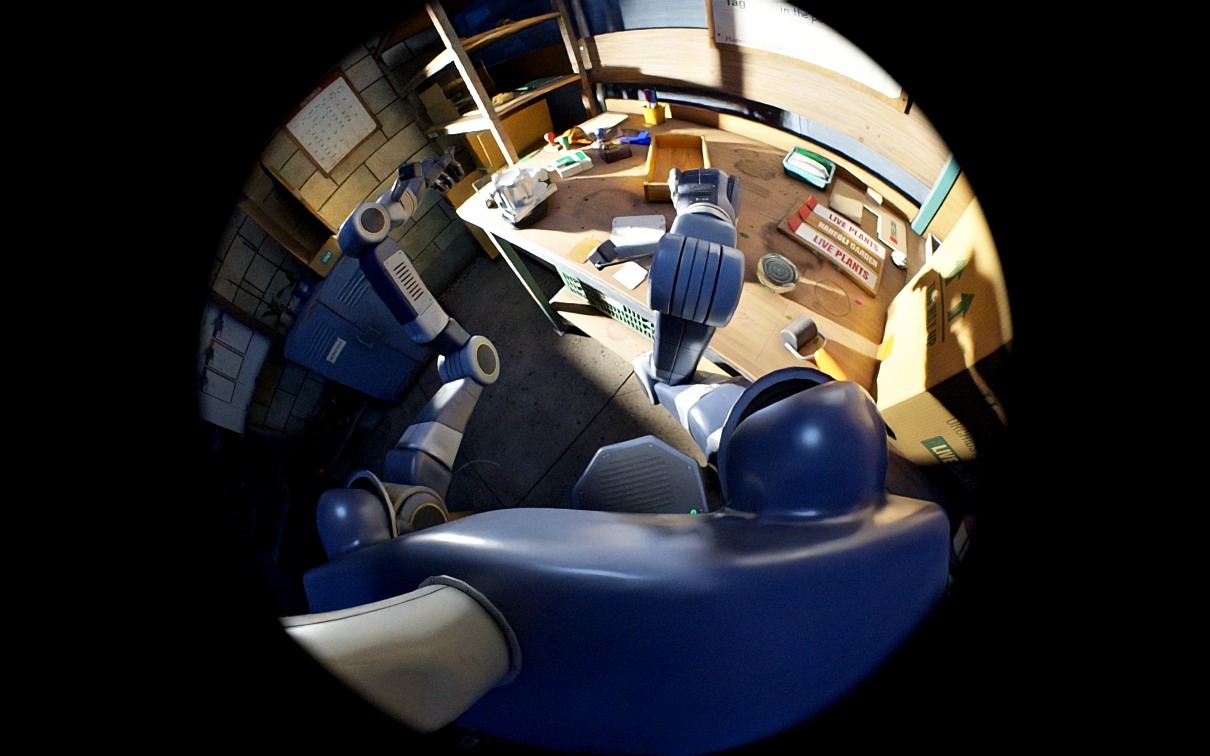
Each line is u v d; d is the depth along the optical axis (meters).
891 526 0.067
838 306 0.376
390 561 0.104
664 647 0.071
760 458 0.126
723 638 0.067
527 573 0.093
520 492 1.276
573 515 0.150
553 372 1.470
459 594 0.087
